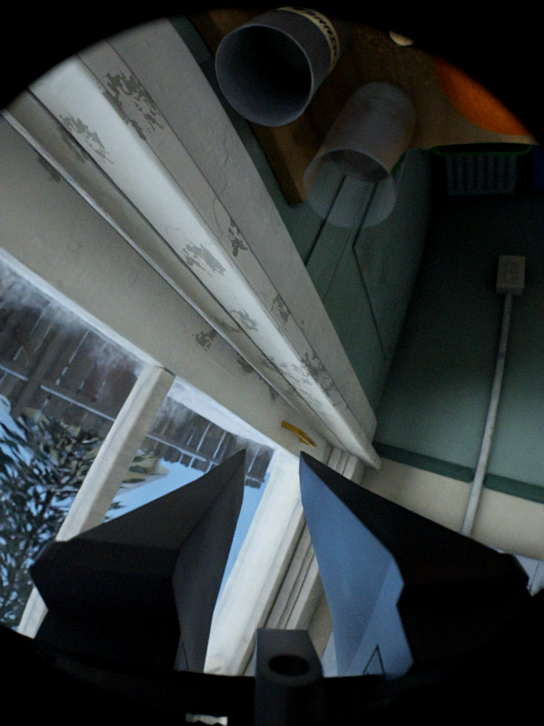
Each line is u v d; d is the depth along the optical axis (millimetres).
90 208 209
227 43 181
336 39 190
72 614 56
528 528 558
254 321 280
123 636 54
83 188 198
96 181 186
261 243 286
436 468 694
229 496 94
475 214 958
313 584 593
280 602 585
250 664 549
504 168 782
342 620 77
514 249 841
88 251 215
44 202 185
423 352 842
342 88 263
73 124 147
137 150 151
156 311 271
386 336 740
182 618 57
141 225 214
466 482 656
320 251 406
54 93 129
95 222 215
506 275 782
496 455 651
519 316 756
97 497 256
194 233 199
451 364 791
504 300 782
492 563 51
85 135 152
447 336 829
